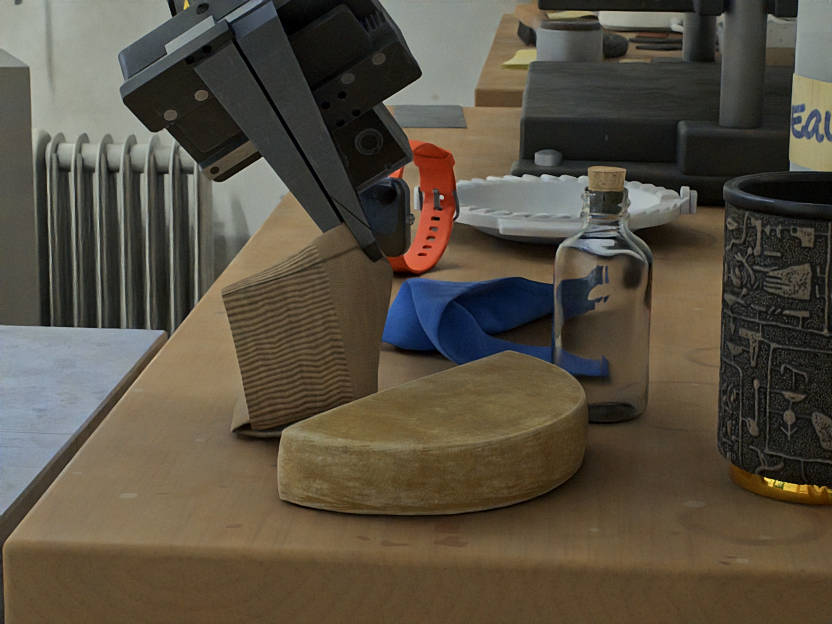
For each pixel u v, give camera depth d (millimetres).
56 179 3318
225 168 856
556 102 1451
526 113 1389
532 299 970
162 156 3320
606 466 764
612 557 665
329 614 671
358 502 701
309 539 679
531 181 1281
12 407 913
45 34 3464
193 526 691
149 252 3319
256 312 780
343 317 779
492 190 1268
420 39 3420
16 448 851
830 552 672
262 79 795
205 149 837
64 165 3336
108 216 3341
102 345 1028
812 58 1146
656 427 816
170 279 3337
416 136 1637
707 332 979
